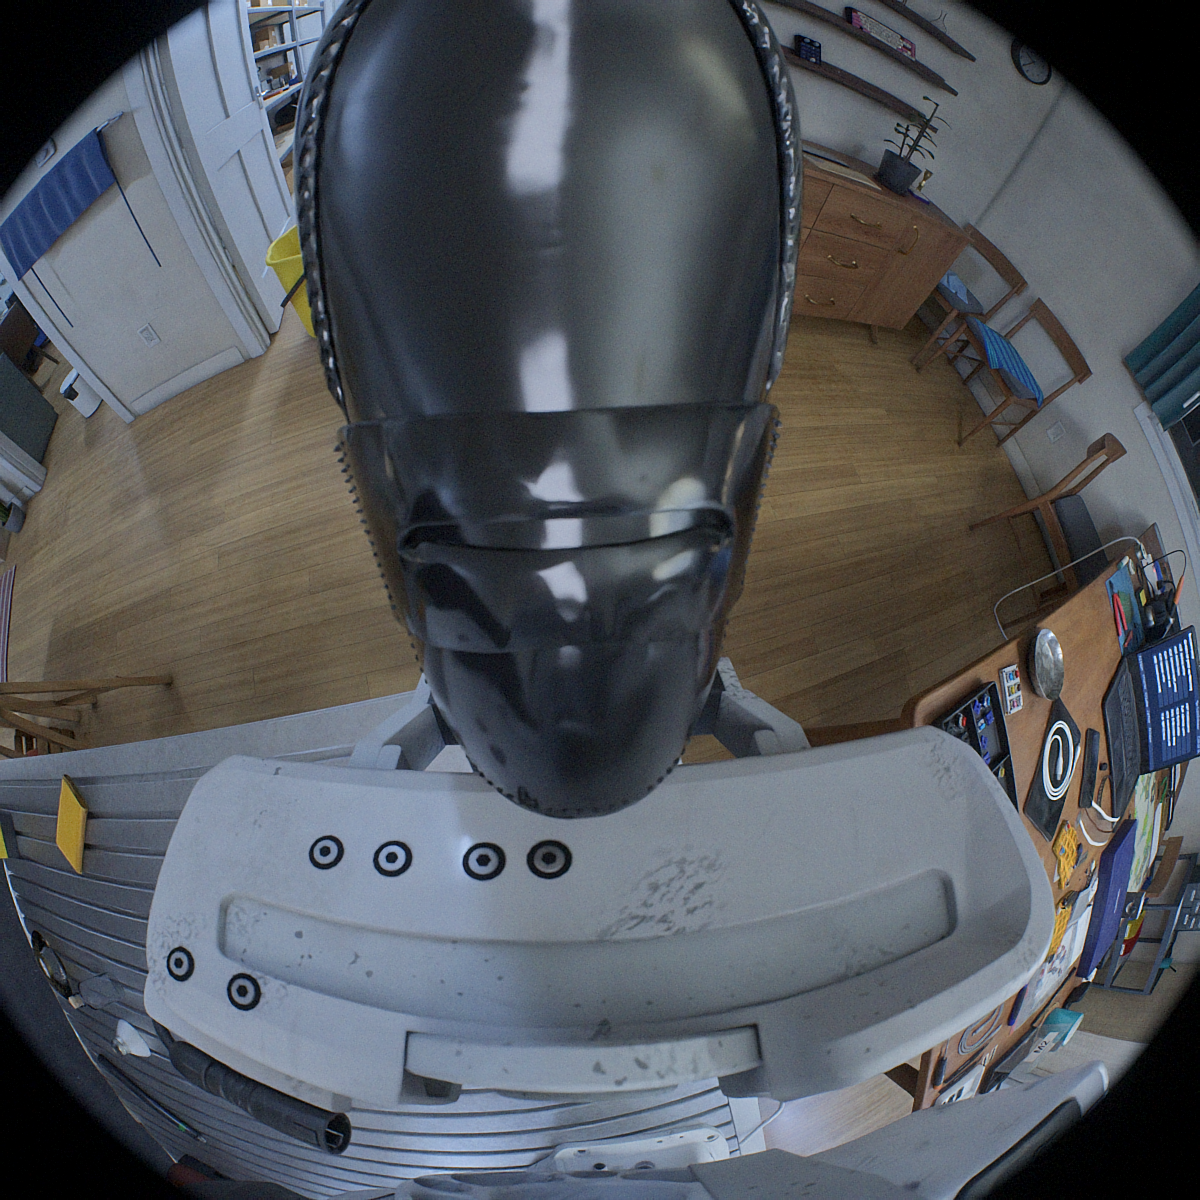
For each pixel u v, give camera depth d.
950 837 0.066
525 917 0.065
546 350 0.051
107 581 1.050
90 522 1.093
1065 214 0.563
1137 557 0.603
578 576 0.057
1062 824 0.389
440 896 0.068
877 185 0.837
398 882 0.069
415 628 0.068
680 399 0.056
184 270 0.813
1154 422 0.691
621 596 0.059
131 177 0.337
